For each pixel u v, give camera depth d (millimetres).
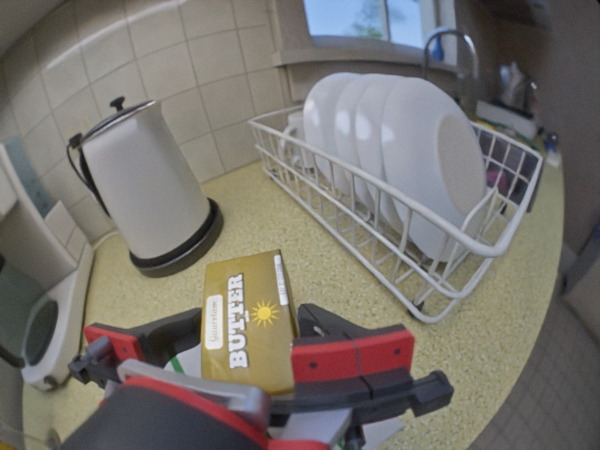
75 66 173
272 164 483
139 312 227
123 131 169
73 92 202
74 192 307
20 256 156
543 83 495
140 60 252
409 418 114
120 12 159
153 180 215
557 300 689
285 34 341
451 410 106
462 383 120
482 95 844
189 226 271
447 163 149
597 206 391
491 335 141
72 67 169
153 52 256
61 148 243
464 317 166
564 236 739
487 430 422
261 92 417
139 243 239
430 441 92
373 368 61
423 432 101
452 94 709
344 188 248
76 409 108
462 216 162
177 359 179
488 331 145
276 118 471
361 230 283
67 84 183
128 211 211
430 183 148
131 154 185
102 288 266
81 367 56
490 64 720
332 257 257
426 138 144
